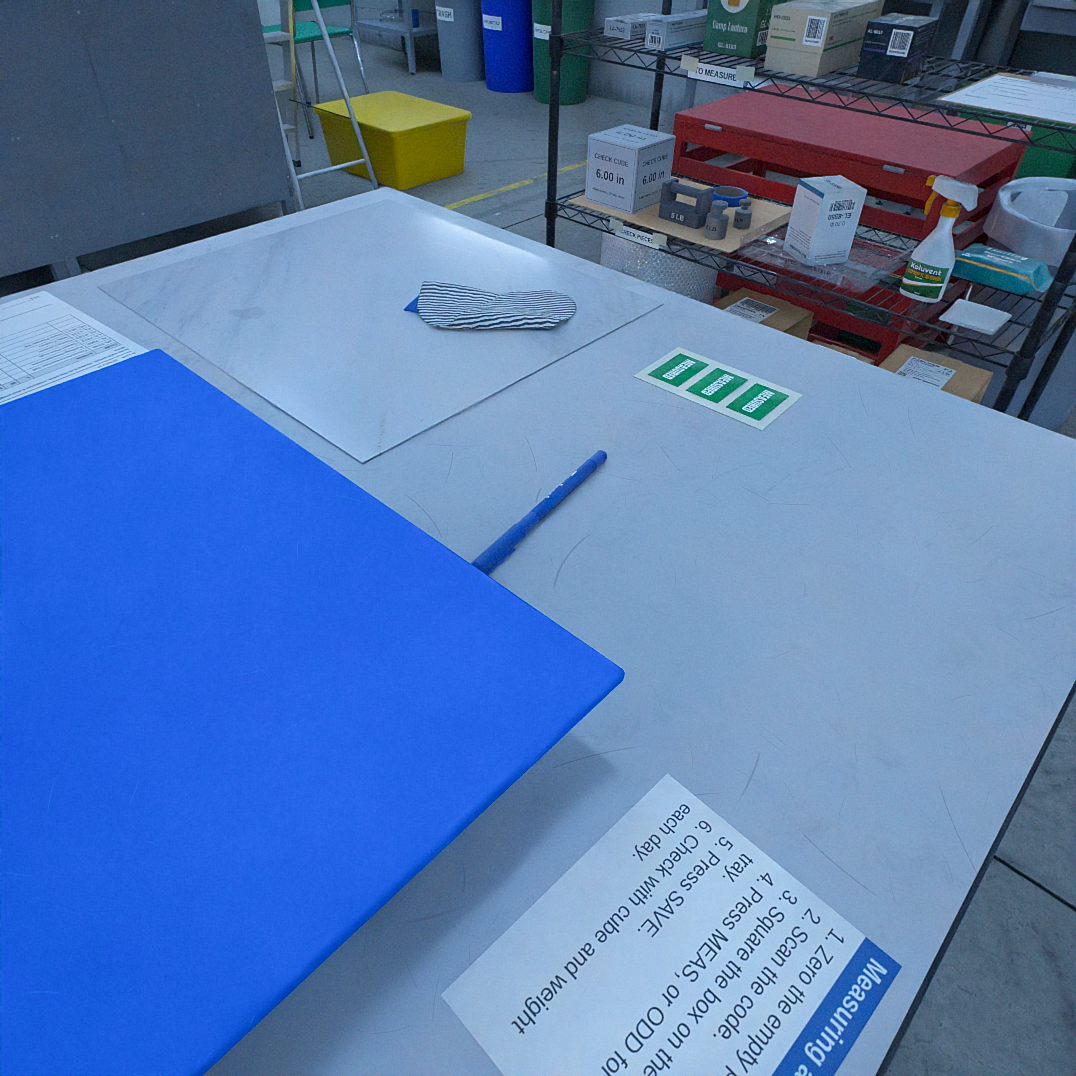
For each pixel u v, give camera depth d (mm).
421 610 372
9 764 307
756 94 2388
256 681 339
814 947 314
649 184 1899
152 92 2601
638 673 419
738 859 341
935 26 1438
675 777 372
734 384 645
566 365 667
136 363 544
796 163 2044
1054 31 2803
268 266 808
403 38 5890
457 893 329
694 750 383
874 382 654
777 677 418
